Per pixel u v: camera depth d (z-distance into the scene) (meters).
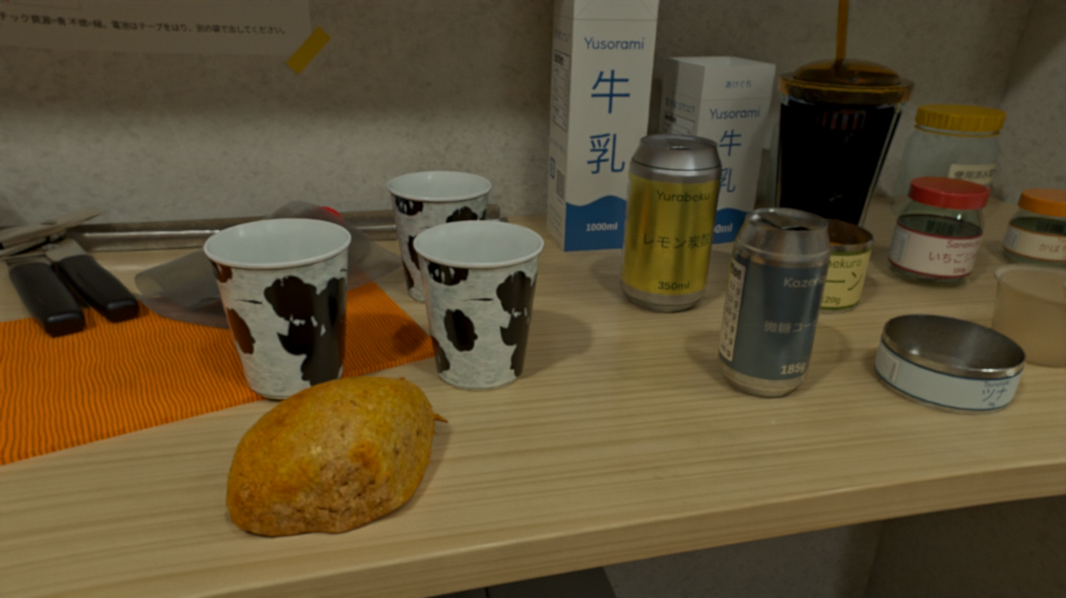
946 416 0.429
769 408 0.430
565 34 0.611
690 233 0.516
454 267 0.396
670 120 0.681
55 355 0.456
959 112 0.728
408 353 0.470
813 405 0.435
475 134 0.715
